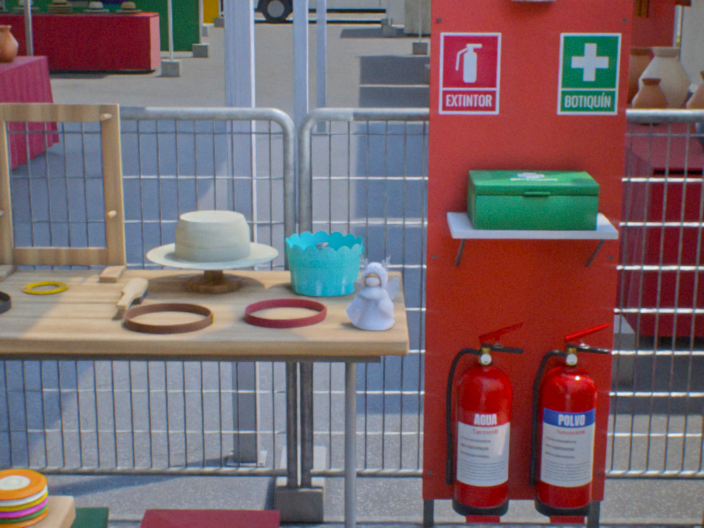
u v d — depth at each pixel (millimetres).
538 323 3249
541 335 3257
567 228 2966
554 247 3198
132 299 2886
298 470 3613
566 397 3121
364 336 2708
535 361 3275
